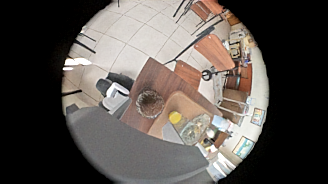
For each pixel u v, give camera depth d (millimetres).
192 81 628
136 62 816
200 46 309
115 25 553
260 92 651
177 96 248
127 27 638
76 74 460
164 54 925
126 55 747
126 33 663
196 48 338
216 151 958
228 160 595
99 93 688
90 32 398
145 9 620
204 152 294
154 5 635
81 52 427
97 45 534
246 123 811
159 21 771
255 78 842
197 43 296
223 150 976
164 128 100
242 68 790
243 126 854
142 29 727
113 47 649
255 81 838
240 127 919
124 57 743
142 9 603
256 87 790
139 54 807
